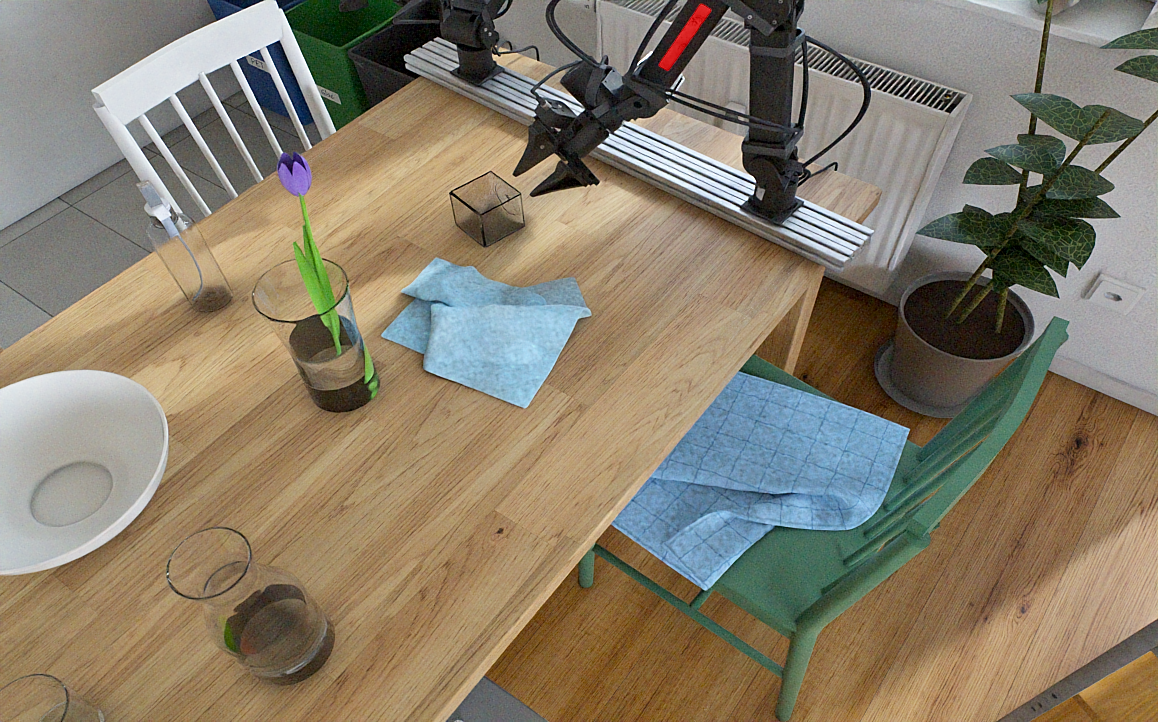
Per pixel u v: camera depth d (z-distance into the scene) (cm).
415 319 126.9
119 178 262.1
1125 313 185.4
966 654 165.6
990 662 164.5
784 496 136.4
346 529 105.8
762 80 116.5
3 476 108.4
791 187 130.3
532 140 135.9
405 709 92.1
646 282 131.0
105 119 146.3
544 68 167.9
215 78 279.6
